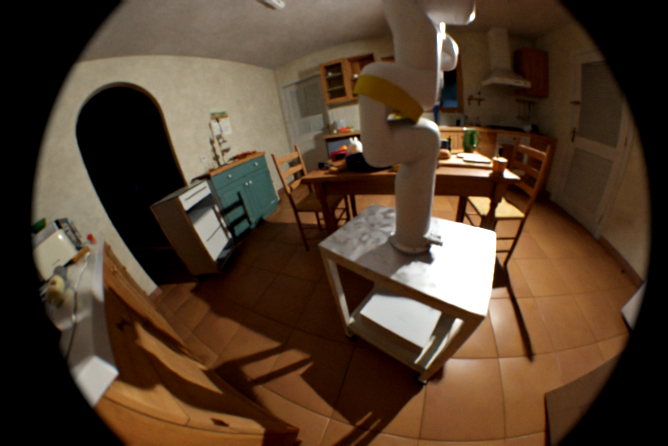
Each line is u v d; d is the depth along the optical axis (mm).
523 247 1114
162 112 1177
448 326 634
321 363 769
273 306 1136
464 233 452
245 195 2001
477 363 584
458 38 1547
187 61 1220
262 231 2121
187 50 1087
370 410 535
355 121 2824
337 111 2814
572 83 749
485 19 1034
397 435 418
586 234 911
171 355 360
